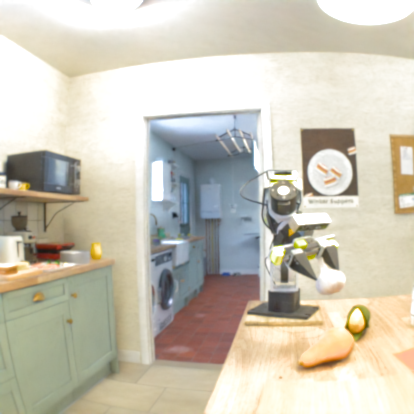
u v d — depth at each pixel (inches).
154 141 212.95
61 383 70.84
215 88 108.98
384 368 22.02
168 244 160.93
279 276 38.36
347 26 84.29
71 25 81.96
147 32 91.43
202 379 98.92
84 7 73.95
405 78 97.64
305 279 102.43
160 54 106.66
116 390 88.95
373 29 83.28
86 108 117.18
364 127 100.25
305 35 92.72
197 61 110.33
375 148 99.50
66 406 74.04
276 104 105.38
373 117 99.74
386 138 98.86
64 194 97.04
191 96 110.31
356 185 100.34
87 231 115.60
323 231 101.89
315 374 23.05
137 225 111.53
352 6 35.92
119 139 114.37
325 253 28.00
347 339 24.47
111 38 93.01
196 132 215.12
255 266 304.00
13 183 73.90
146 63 113.06
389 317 34.77
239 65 107.78
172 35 94.19
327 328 33.73
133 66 114.42
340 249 100.79
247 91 107.11
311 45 98.93
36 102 100.35
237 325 155.43
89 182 115.95
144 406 80.67
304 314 36.98
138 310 111.58
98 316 92.91
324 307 42.28
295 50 103.33
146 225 113.21
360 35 88.37
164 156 232.05
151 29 89.84
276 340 31.34
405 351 24.11
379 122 99.35
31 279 63.76
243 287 245.39
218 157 306.68
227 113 109.94
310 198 102.81
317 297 101.58
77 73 116.05
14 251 72.65
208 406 19.31
